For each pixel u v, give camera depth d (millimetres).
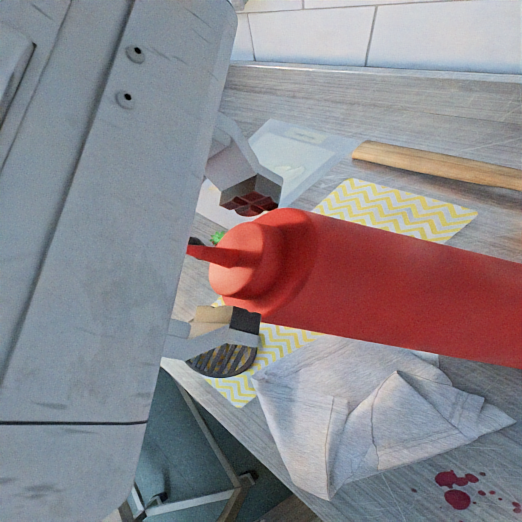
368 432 365
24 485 58
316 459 382
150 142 80
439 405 336
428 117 438
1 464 57
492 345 112
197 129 88
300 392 425
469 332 107
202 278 562
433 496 335
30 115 70
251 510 1115
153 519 1294
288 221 106
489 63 370
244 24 523
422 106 435
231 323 98
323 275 93
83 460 64
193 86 89
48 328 64
